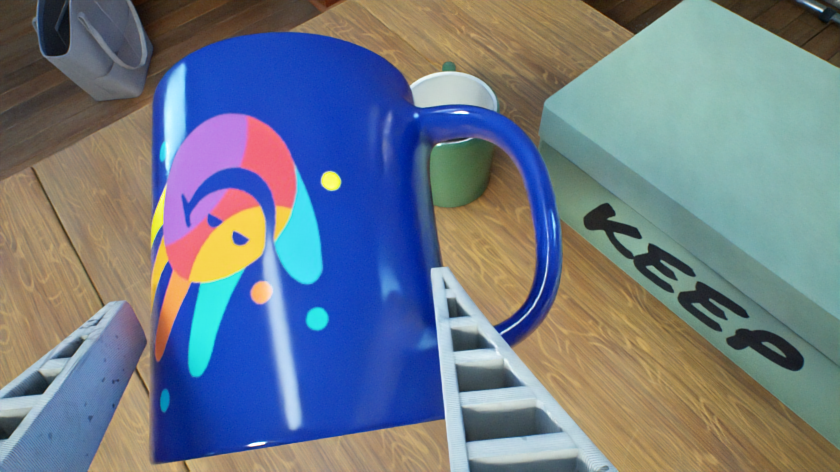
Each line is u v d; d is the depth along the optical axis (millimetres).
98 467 398
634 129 385
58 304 468
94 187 532
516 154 148
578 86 409
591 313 438
